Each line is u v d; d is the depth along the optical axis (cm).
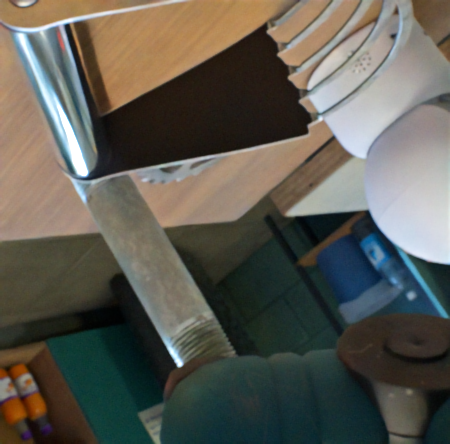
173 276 35.0
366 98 40.7
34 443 284.0
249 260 365.4
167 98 35.5
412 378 7.9
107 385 289.7
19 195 37.5
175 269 35.2
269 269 360.6
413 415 7.9
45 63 26.4
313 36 39.5
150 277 35.0
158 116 35.2
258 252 363.0
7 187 36.4
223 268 360.4
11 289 261.0
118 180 36.4
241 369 8.2
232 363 8.4
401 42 30.8
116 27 30.8
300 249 352.6
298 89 35.1
